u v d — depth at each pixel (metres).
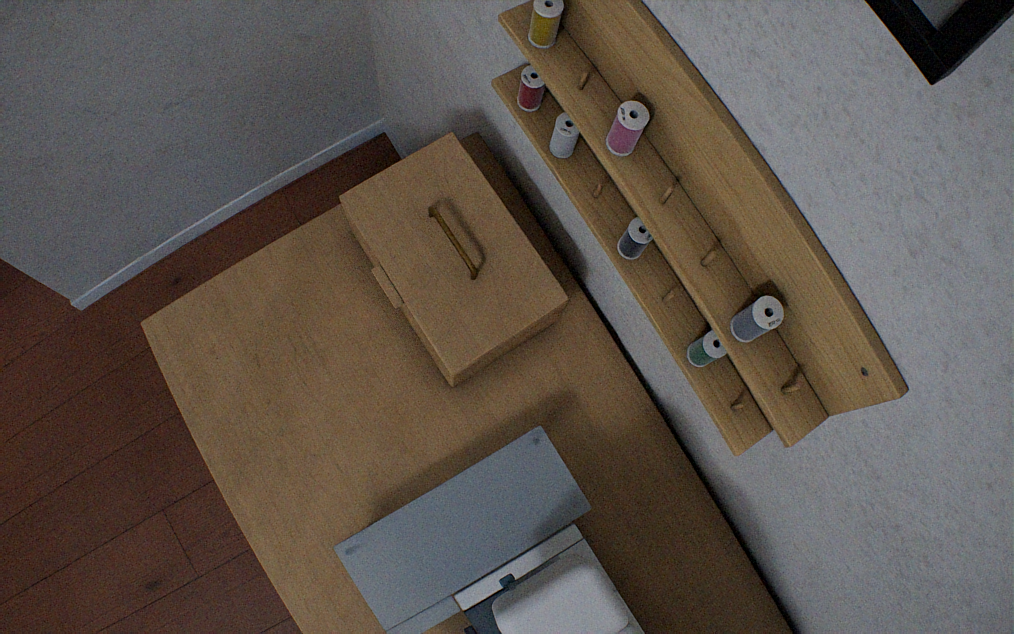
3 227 1.246
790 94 0.460
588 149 0.781
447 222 0.957
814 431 0.671
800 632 0.987
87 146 1.231
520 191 1.143
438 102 1.298
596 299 1.086
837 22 0.380
